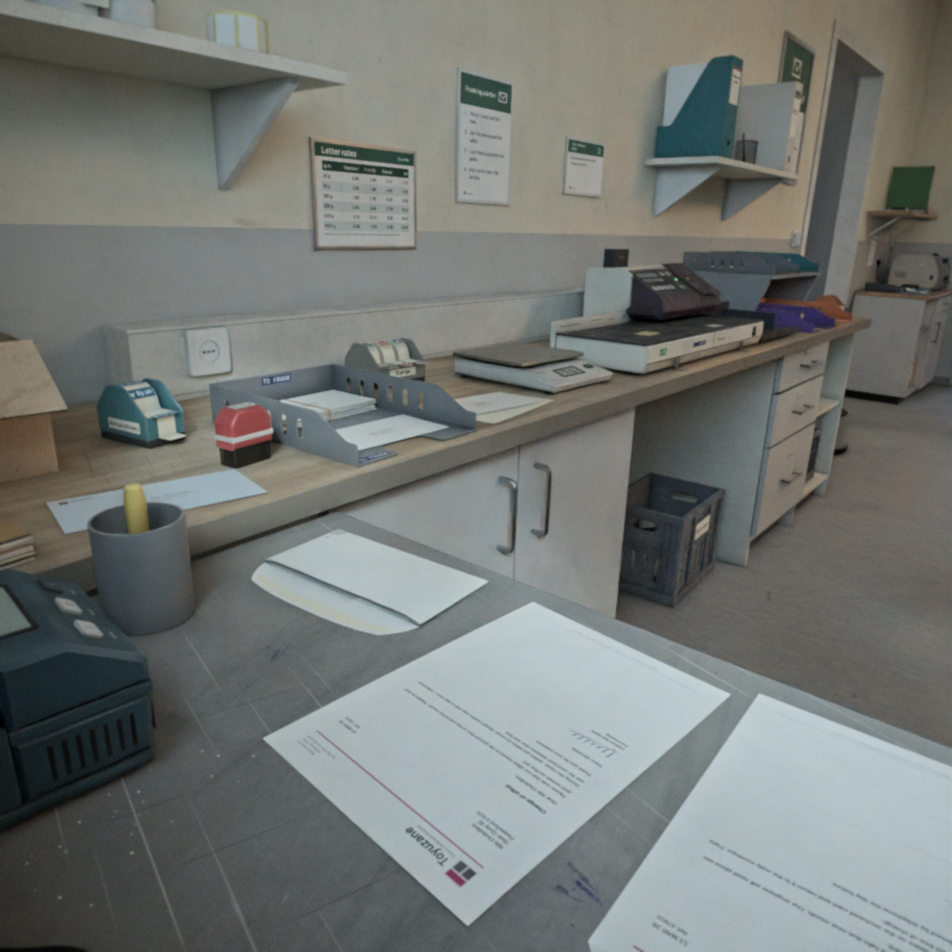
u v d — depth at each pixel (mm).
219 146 1364
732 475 2531
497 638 658
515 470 1298
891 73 4740
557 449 1392
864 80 4657
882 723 558
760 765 510
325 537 850
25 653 420
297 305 1600
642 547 2306
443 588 734
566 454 1422
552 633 670
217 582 749
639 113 2496
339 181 1603
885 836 451
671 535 2235
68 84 1166
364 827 448
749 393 2426
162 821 449
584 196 2353
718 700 580
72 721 443
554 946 377
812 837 450
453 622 685
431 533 1156
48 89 1147
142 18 1066
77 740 448
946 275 5444
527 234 2169
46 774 440
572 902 402
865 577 2527
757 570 2559
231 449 956
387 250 1763
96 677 447
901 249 5883
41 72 1134
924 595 2409
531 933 384
